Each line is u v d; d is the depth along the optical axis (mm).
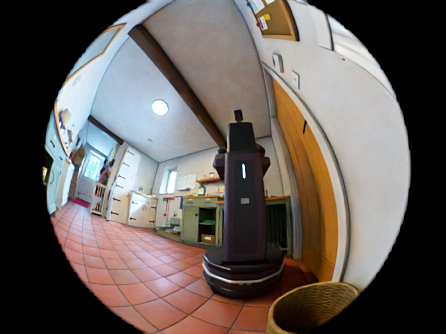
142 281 302
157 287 310
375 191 84
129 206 1964
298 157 931
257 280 360
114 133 1899
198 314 174
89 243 261
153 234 1721
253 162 733
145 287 258
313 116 369
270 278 386
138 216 2058
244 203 622
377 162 79
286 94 781
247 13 257
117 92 999
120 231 1099
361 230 106
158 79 1085
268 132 2194
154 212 2568
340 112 187
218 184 2268
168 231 1798
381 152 62
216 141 2335
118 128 1787
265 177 1963
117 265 307
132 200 2014
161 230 1801
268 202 1245
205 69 1073
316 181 585
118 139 2053
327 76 166
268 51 524
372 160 97
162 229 1843
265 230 547
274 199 1218
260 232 539
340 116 194
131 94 1161
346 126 180
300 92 413
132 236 1138
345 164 220
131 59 611
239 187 668
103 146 2285
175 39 595
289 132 1072
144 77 978
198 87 1326
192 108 1546
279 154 1706
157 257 771
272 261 452
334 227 324
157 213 2588
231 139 858
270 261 458
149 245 1047
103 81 636
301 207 941
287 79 496
